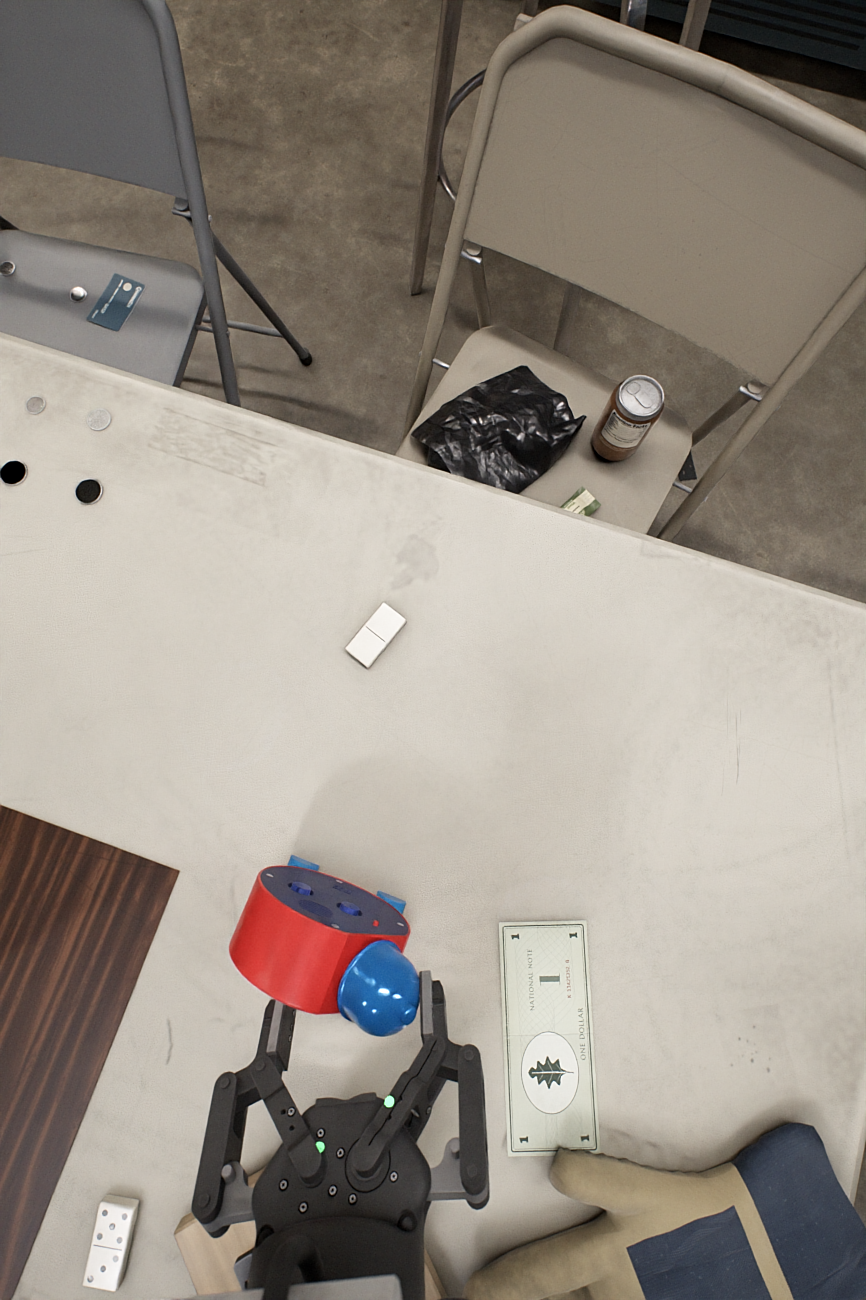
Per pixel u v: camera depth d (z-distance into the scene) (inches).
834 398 53.31
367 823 18.86
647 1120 17.32
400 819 18.87
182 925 18.32
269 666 19.78
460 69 60.08
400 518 20.71
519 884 18.51
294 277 55.75
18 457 21.18
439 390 34.57
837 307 25.20
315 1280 8.27
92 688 19.67
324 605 20.15
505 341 35.18
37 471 21.08
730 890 18.46
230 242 56.47
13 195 57.51
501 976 17.96
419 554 20.47
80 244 36.44
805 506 51.45
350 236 56.55
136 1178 17.09
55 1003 17.89
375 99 59.44
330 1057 17.64
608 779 19.08
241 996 17.95
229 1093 12.58
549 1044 17.65
